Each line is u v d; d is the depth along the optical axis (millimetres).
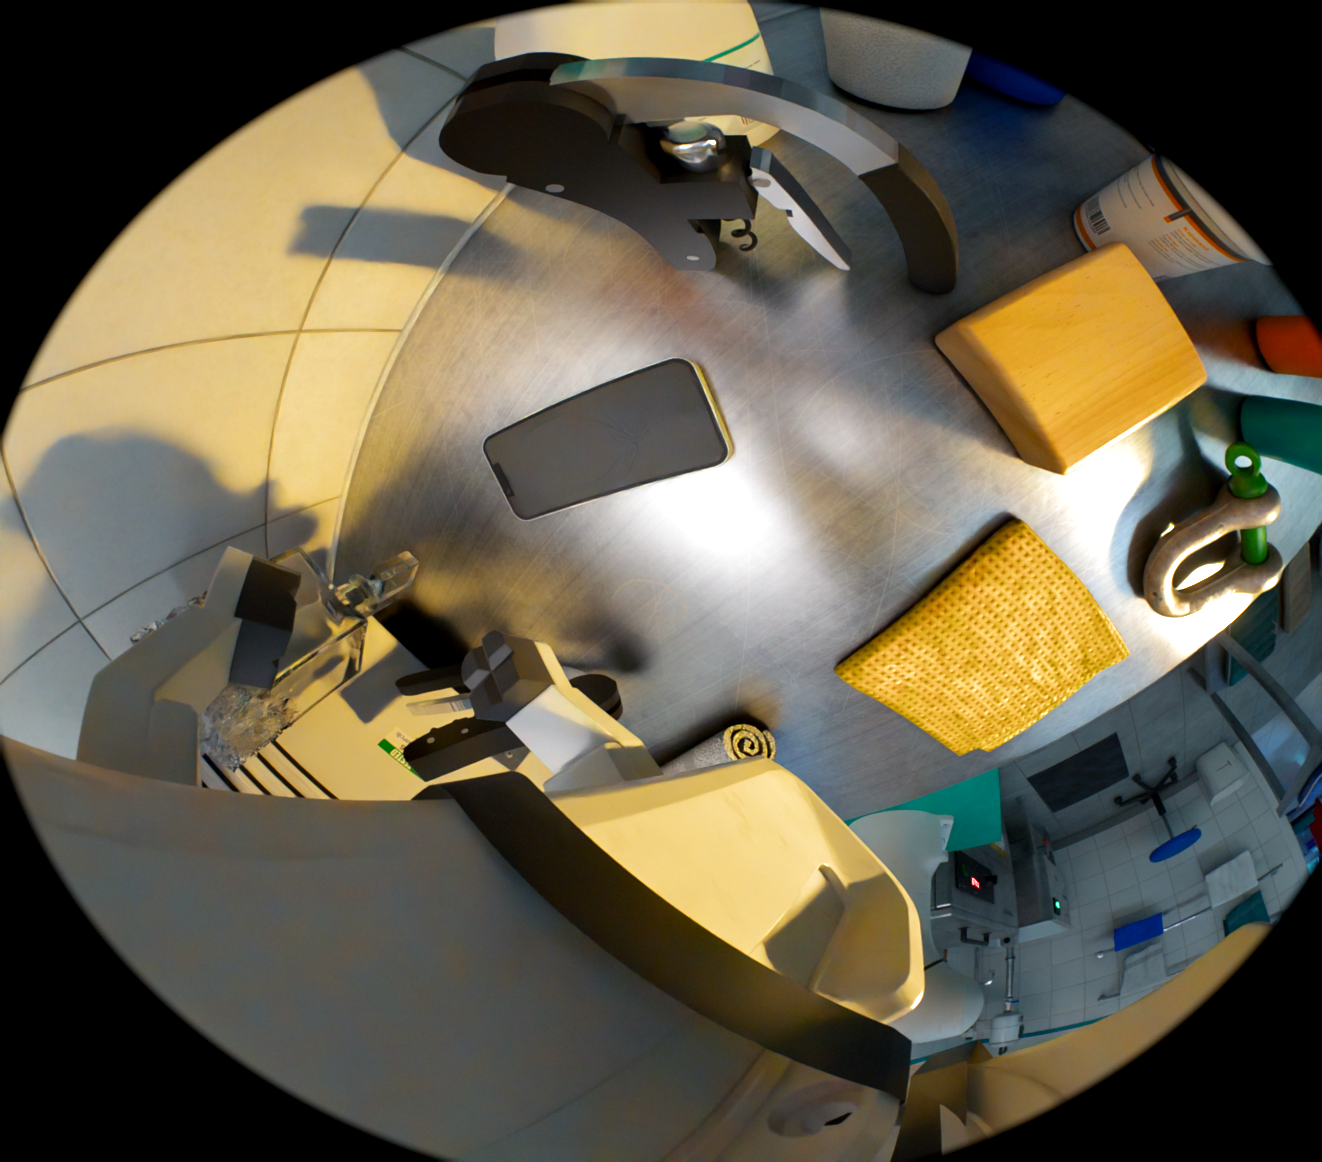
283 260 78
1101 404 100
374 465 282
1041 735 240
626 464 219
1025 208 74
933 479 184
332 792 216
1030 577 179
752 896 52
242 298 77
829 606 240
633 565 263
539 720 85
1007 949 939
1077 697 215
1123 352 81
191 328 63
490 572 303
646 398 195
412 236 129
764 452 204
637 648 300
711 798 72
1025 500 171
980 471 173
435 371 222
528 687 80
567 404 206
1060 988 602
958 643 214
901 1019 177
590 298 176
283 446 199
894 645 226
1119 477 140
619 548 259
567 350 197
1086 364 93
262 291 85
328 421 224
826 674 266
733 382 188
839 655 256
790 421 191
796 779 110
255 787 169
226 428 138
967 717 239
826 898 68
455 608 339
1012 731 237
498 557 292
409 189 90
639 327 181
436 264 168
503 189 130
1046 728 236
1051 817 1457
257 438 170
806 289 149
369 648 320
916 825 447
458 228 147
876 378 166
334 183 53
